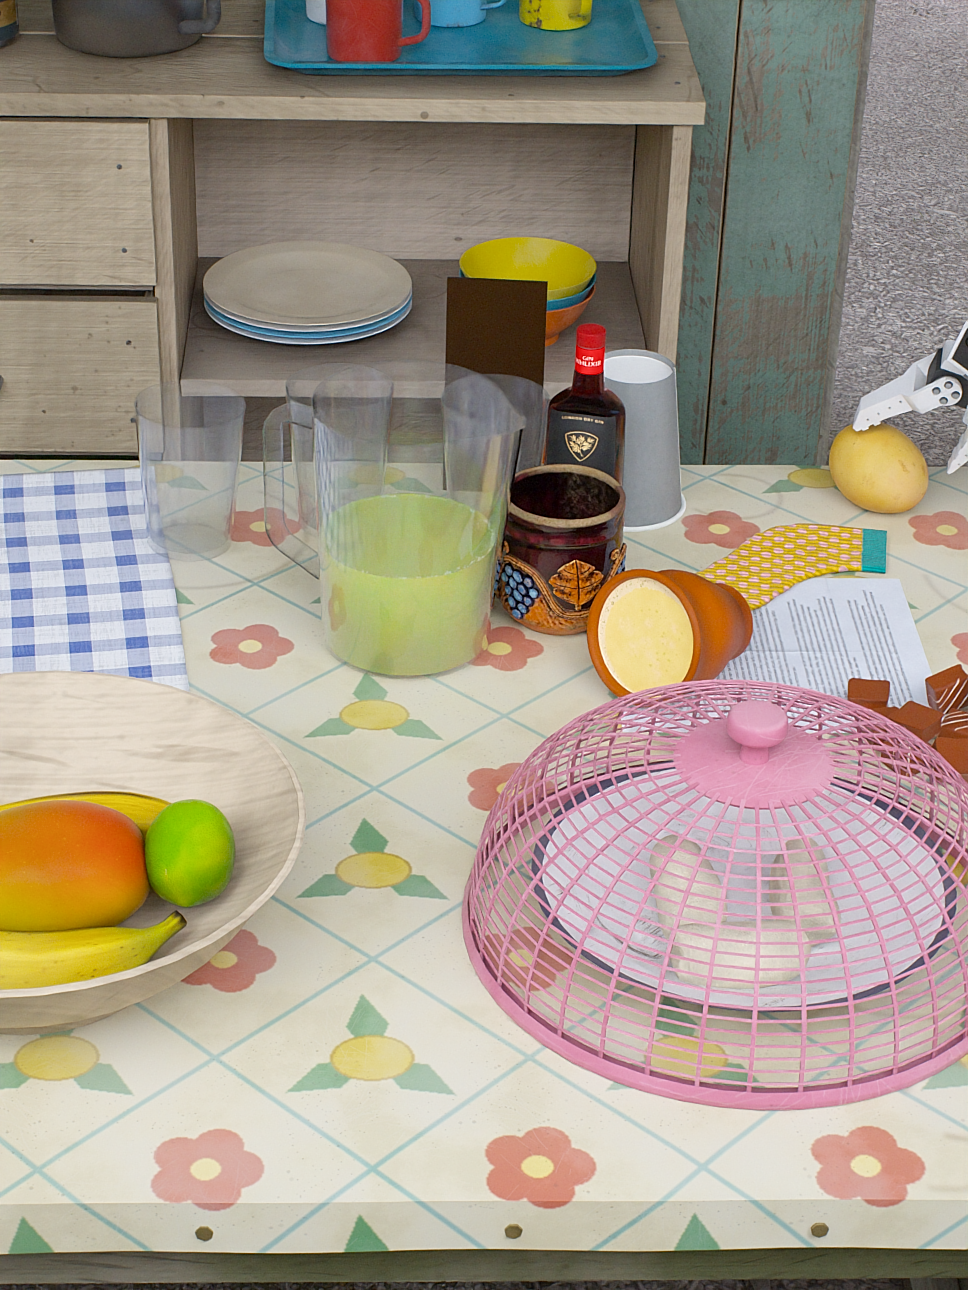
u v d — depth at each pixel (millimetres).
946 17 5462
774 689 1499
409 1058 1375
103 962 1370
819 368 3409
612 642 1675
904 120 4913
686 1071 1372
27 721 1523
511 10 3048
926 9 5504
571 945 1404
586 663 1723
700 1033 1334
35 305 2894
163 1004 1407
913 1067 1371
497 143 3214
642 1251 1391
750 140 3239
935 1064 1370
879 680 1681
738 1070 1338
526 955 1451
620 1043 1353
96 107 2780
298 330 3004
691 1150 1318
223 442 3419
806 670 1720
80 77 2816
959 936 1477
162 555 1828
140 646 1722
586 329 1755
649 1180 1301
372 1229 1294
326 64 2804
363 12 2827
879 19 5440
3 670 1693
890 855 1498
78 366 2935
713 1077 1368
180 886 1398
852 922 1339
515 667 1716
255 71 2848
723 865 1516
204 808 1414
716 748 1428
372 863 1523
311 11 2983
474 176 3236
